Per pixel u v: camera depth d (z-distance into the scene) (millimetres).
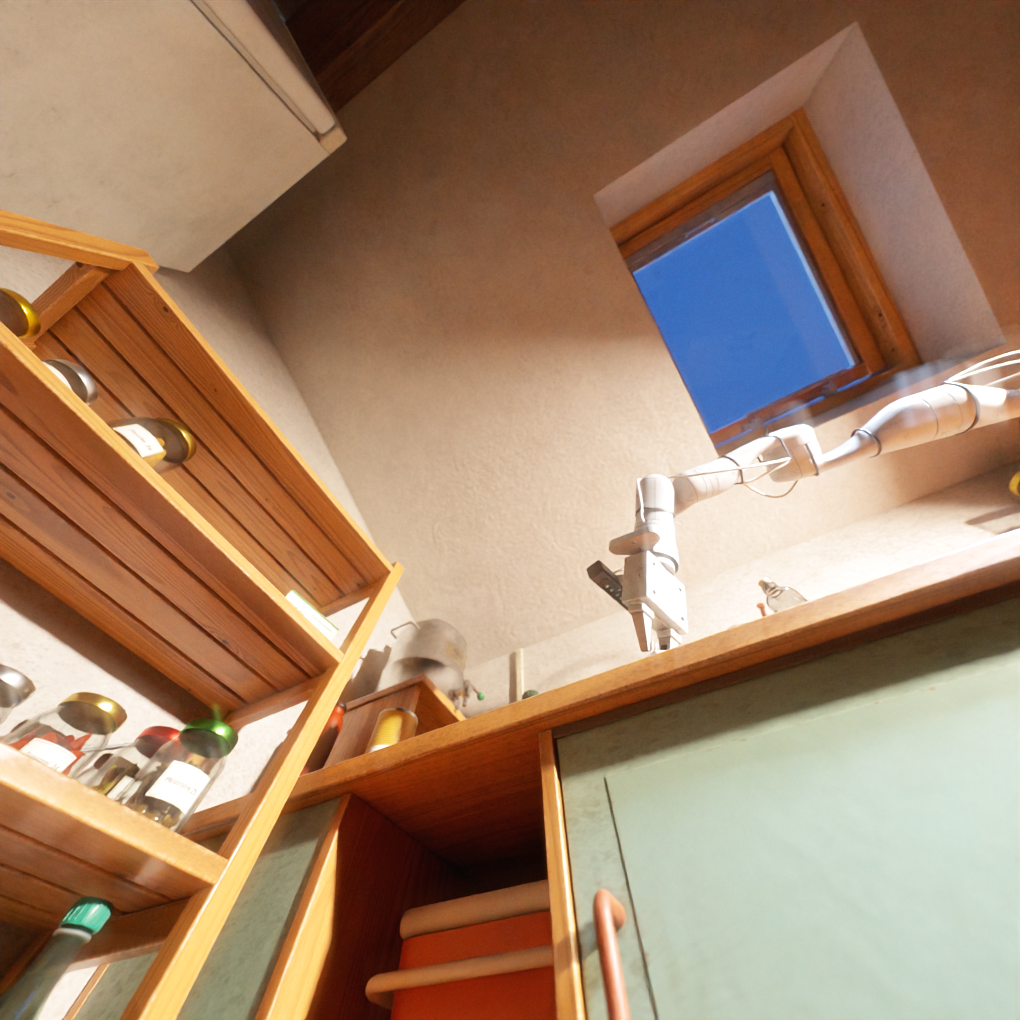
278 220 1266
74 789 293
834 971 200
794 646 343
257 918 386
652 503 620
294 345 1308
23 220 448
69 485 450
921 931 197
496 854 540
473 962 331
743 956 219
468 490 1242
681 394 1080
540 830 506
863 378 1235
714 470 658
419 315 1207
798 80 1010
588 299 1100
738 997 208
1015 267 902
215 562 500
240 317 1210
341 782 457
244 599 529
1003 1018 169
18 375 391
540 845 526
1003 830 211
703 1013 209
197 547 489
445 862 554
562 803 341
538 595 1235
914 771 247
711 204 1249
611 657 1052
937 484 982
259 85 657
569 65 1041
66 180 629
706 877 253
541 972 325
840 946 206
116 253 547
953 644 294
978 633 292
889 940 200
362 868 433
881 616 325
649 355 1085
